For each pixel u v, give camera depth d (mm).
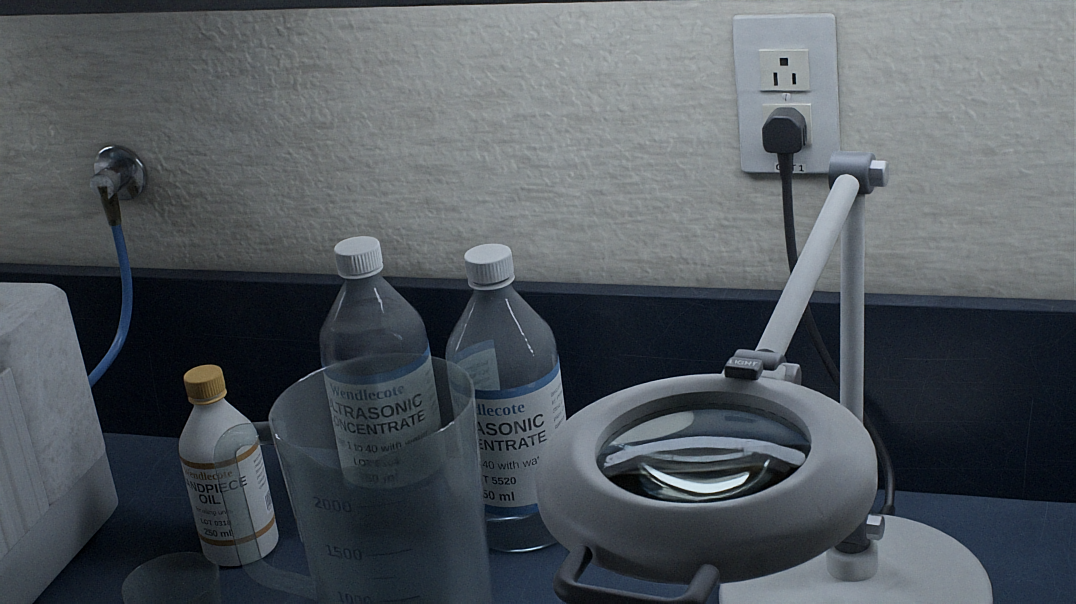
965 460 1211
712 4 1139
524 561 1214
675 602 703
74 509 1267
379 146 1272
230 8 909
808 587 1102
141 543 1296
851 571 1090
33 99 1354
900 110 1131
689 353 1244
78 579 1260
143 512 1337
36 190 1395
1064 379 1159
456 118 1240
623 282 1257
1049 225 1134
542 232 1260
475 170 1255
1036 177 1122
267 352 1369
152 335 1400
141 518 1329
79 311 1413
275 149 1302
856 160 1010
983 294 1171
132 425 1452
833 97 1136
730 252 1218
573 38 1182
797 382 867
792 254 1169
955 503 1217
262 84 1280
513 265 1281
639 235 1236
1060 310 1139
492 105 1226
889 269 1185
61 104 1348
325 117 1275
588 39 1179
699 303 1223
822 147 1154
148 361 1414
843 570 1091
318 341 1348
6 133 1378
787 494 747
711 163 1192
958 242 1160
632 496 760
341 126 1274
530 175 1242
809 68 1132
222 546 1240
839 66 1130
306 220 1323
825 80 1132
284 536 1281
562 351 1279
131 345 1412
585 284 1264
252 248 1352
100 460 1301
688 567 733
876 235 1176
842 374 1058
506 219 1265
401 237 1302
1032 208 1132
